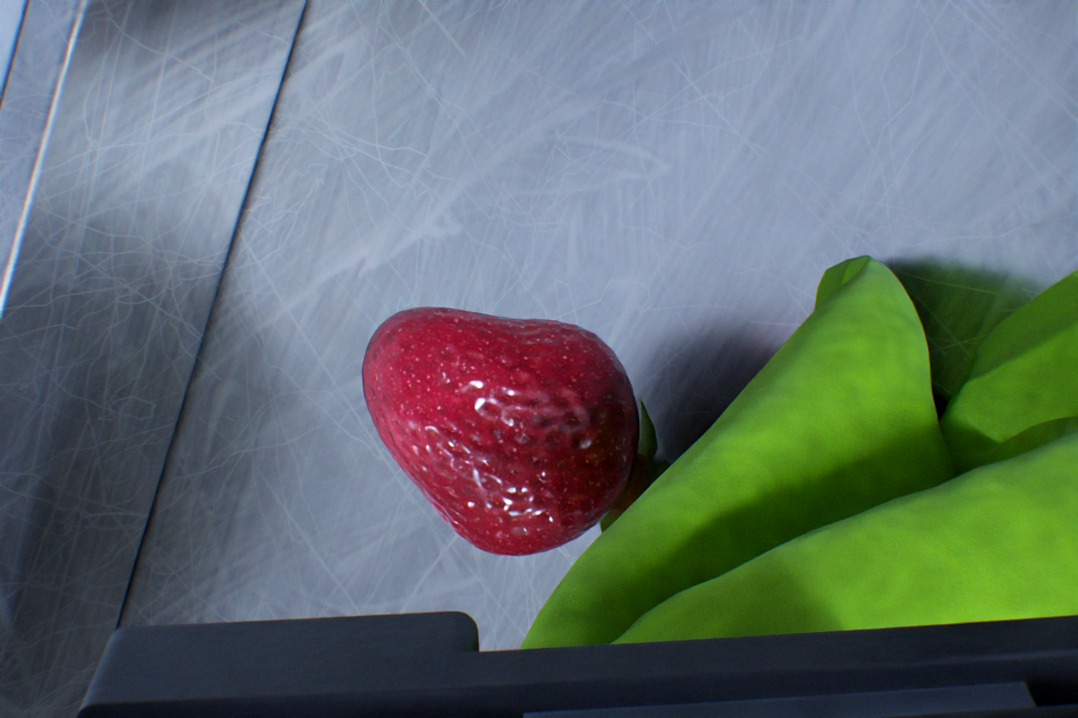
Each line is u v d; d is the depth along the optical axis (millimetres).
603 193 381
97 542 470
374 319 424
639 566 261
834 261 345
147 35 418
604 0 381
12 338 432
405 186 417
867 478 286
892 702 180
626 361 376
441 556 410
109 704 181
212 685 184
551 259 389
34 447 448
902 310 308
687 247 367
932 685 182
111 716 182
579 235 385
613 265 379
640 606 257
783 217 352
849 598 239
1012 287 321
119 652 191
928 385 302
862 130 341
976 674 181
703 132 364
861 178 341
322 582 435
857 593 239
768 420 284
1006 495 247
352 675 185
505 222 398
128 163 429
